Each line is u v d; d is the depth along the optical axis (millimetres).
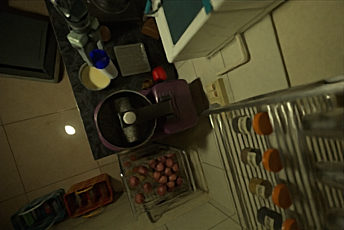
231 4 354
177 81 770
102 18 881
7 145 1426
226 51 629
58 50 1475
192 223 917
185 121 770
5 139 1424
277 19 444
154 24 969
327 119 291
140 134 774
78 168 1592
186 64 923
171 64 1061
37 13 1557
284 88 469
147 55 1014
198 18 408
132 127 742
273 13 449
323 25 364
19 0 1517
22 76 1343
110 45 946
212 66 728
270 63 486
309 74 413
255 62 530
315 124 308
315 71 400
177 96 764
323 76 388
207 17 383
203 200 1128
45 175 1502
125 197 1546
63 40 869
